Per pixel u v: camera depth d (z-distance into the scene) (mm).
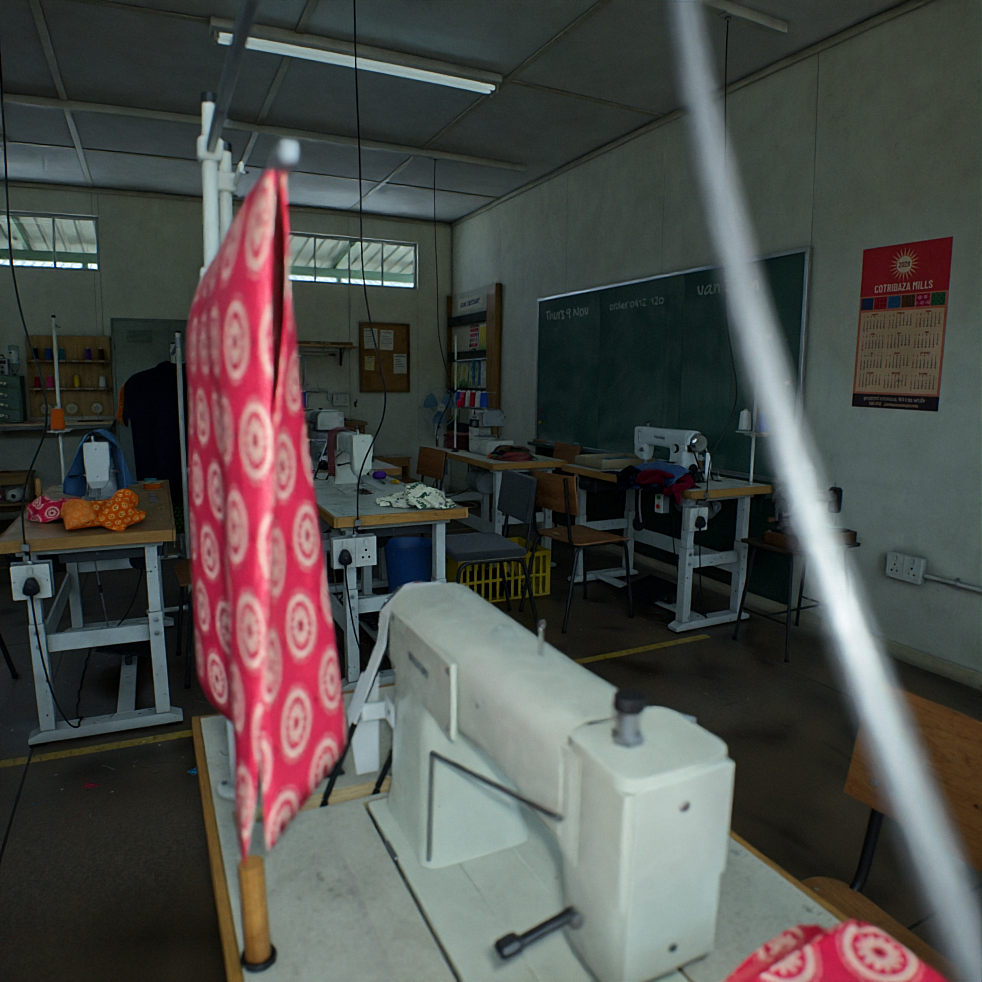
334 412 4432
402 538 4165
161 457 3652
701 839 463
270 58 3655
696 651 3318
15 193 5844
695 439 3665
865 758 1086
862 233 3254
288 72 3834
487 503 5622
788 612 3179
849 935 418
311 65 3749
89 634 2384
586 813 472
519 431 6500
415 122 4623
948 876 92
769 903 671
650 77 3862
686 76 136
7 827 1886
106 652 2907
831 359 3461
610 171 5016
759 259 3804
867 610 3349
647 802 435
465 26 3322
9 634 3368
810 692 2864
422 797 740
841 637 107
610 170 5016
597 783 458
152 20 3211
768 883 700
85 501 2357
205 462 553
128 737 2422
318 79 3934
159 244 6413
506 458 4572
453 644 678
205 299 509
